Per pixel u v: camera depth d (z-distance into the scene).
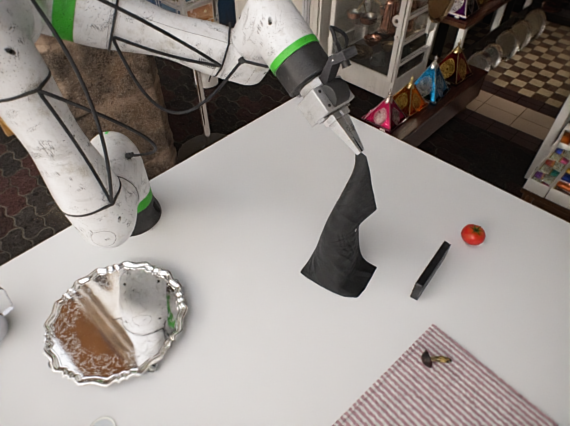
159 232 1.124
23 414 0.804
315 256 0.997
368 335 0.921
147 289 0.979
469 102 2.806
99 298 0.962
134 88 1.695
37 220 2.223
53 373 0.859
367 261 1.060
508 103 3.020
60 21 0.729
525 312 0.961
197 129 2.794
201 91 2.282
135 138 1.821
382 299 0.984
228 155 1.351
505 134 2.760
